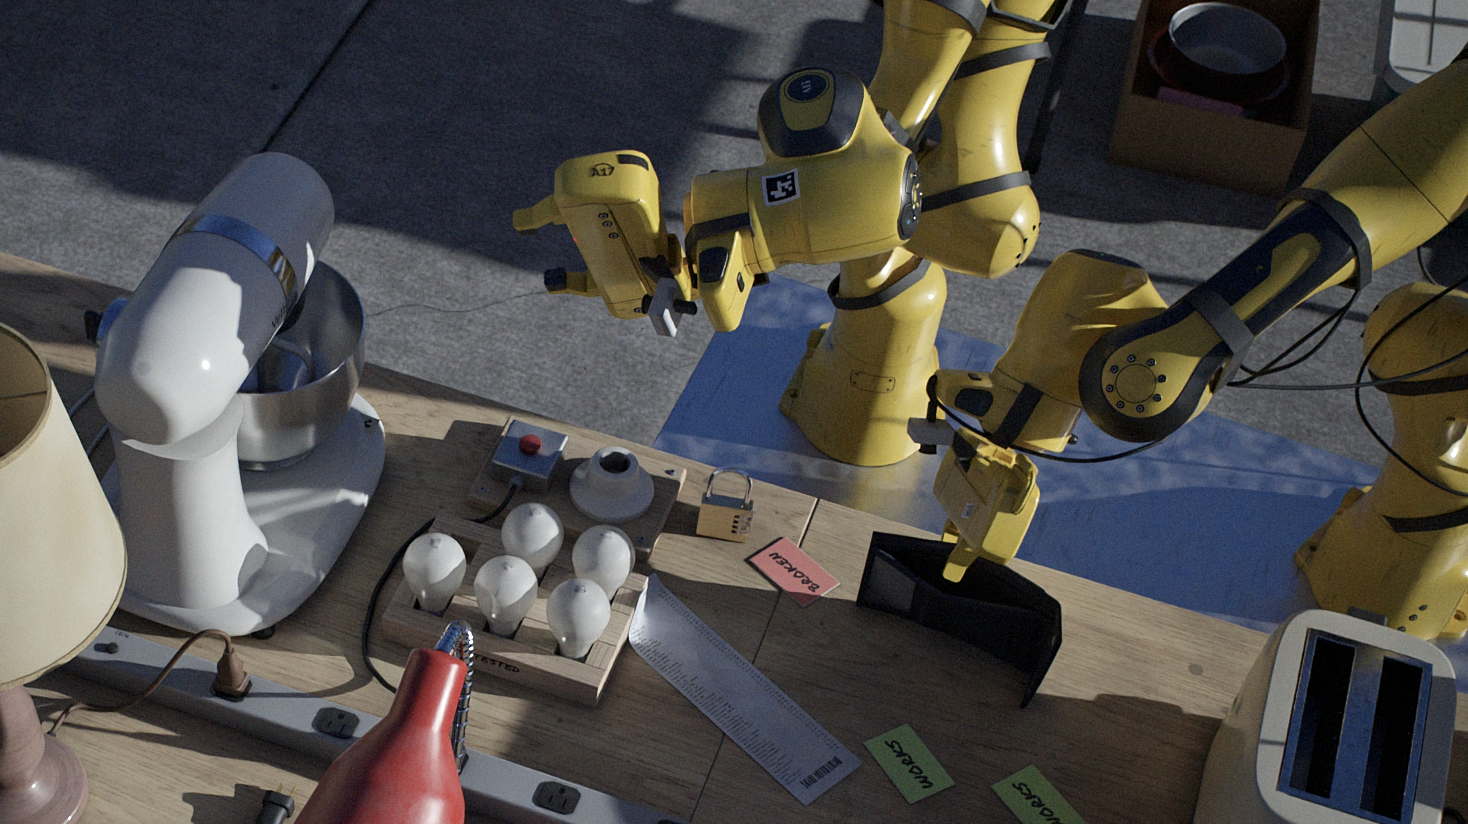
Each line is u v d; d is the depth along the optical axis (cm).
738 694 208.9
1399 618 233.2
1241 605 238.0
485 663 208.3
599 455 219.6
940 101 198.4
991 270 222.7
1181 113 382.8
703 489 225.4
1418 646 191.2
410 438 228.4
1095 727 208.1
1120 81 409.6
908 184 179.1
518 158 389.5
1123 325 197.4
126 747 202.7
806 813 200.8
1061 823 200.8
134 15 411.4
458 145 391.2
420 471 225.5
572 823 195.2
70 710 204.0
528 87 402.2
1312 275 183.4
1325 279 183.9
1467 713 210.7
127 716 204.9
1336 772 182.3
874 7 421.3
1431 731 185.4
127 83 398.8
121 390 187.9
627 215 182.3
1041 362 198.5
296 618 212.9
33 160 384.5
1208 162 388.4
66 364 233.3
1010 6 214.2
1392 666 190.7
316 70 404.7
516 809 196.4
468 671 170.2
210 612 208.8
